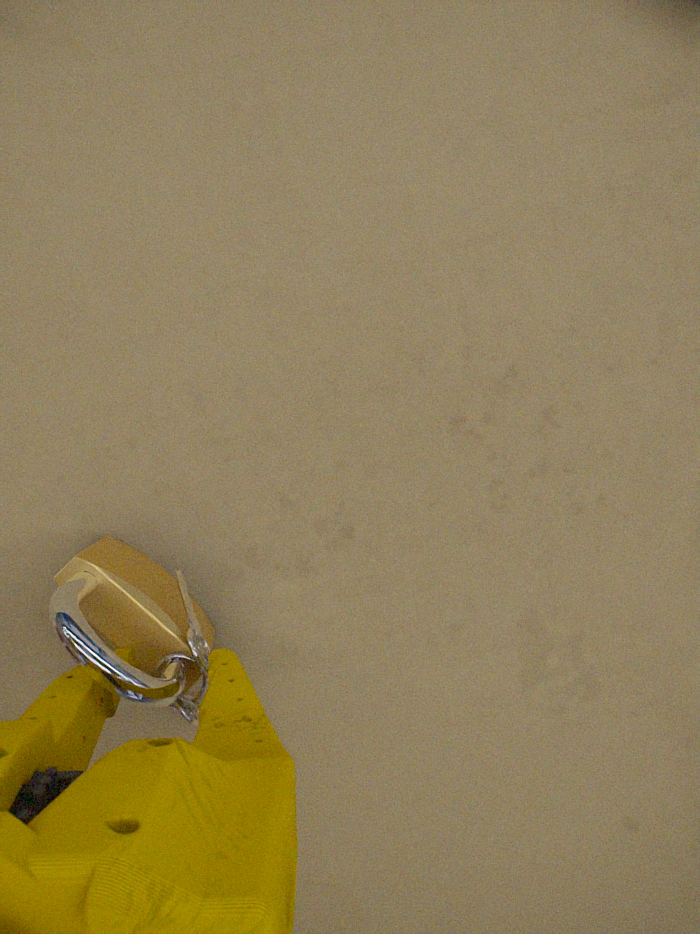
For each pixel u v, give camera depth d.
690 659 0.256
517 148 0.239
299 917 0.238
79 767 0.150
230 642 0.231
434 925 0.246
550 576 0.247
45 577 0.222
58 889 0.090
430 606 0.241
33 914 0.090
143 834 0.097
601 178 0.243
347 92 0.230
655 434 0.250
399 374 0.236
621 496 0.249
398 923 0.244
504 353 0.241
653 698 0.254
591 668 0.250
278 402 0.230
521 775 0.248
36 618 0.222
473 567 0.242
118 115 0.220
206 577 0.229
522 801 0.249
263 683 0.233
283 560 0.233
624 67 0.243
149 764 0.110
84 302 0.220
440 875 0.245
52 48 0.216
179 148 0.223
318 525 0.234
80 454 0.222
